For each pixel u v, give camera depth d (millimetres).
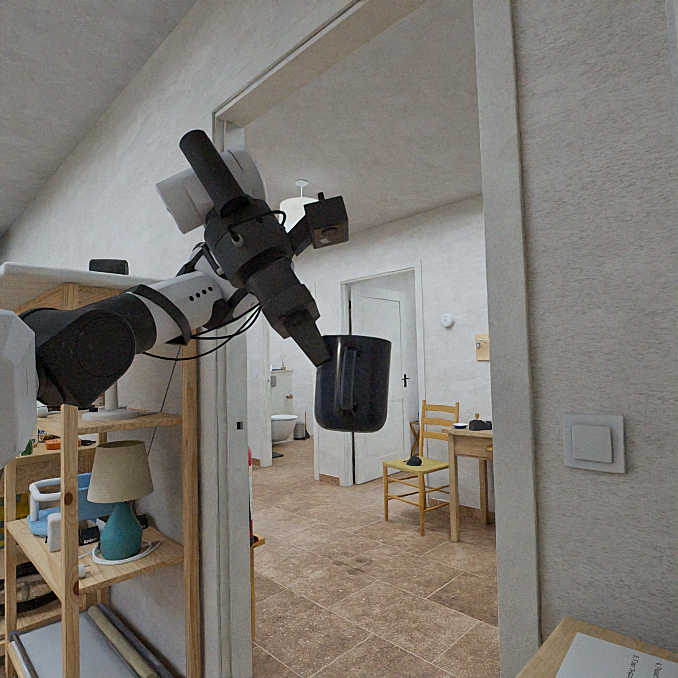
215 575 1364
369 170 2984
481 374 3448
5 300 1492
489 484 3384
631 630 612
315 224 505
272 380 6935
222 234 502
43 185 3074
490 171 761
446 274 3682
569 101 684
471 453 2940
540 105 715
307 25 1108
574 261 676
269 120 2338
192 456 1436
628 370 623
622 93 633
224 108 1402
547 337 702
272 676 1740
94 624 1764
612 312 639
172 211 513
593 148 660
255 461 5498
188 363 1444
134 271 1889
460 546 2936
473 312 3506
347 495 4143
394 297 5057
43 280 1176
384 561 2744
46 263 2980
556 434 690
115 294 1327
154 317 640
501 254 745
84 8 1560
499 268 747
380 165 2911
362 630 2034
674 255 588
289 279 489
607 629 633
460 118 2359
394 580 2499
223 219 501
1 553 2665
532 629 696
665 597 586
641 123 616
